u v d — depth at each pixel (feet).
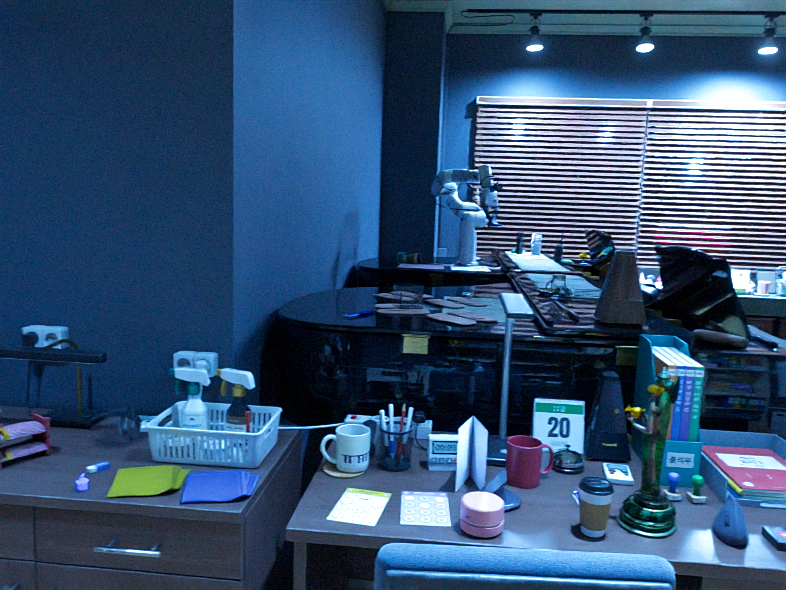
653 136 17.252
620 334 5.893
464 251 12.839
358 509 4.406
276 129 6.942
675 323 8.689
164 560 4.395
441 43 15.715
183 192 5.760
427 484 4.844
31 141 5.837
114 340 6.012
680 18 16.257
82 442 5.335
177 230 5.812
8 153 5.873
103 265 5.925
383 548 2.847
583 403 5.608
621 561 2.798
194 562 4.374
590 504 4.090
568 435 5.576
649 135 17.273
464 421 6.172
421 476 4.981
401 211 16.349
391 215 16.387
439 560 2.788
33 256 5.981
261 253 6.620
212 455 4.975
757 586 3.946
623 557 2.817
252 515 4.522
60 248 5.945
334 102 9.968
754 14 15.558
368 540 4.088
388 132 16.121
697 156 17.193
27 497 4.390
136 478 4.643
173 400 6.033
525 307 4.817
